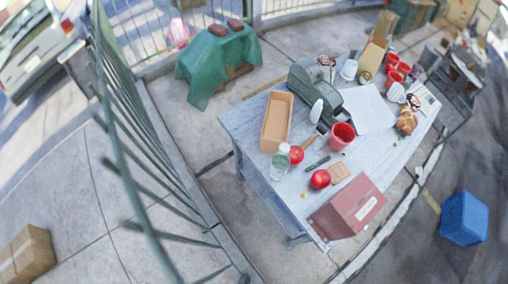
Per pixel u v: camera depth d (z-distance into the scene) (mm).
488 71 3241
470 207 1104
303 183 796
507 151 1754
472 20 2556
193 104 1898
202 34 1719
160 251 286
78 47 1555
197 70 1698
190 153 1734
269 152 861
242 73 2172
